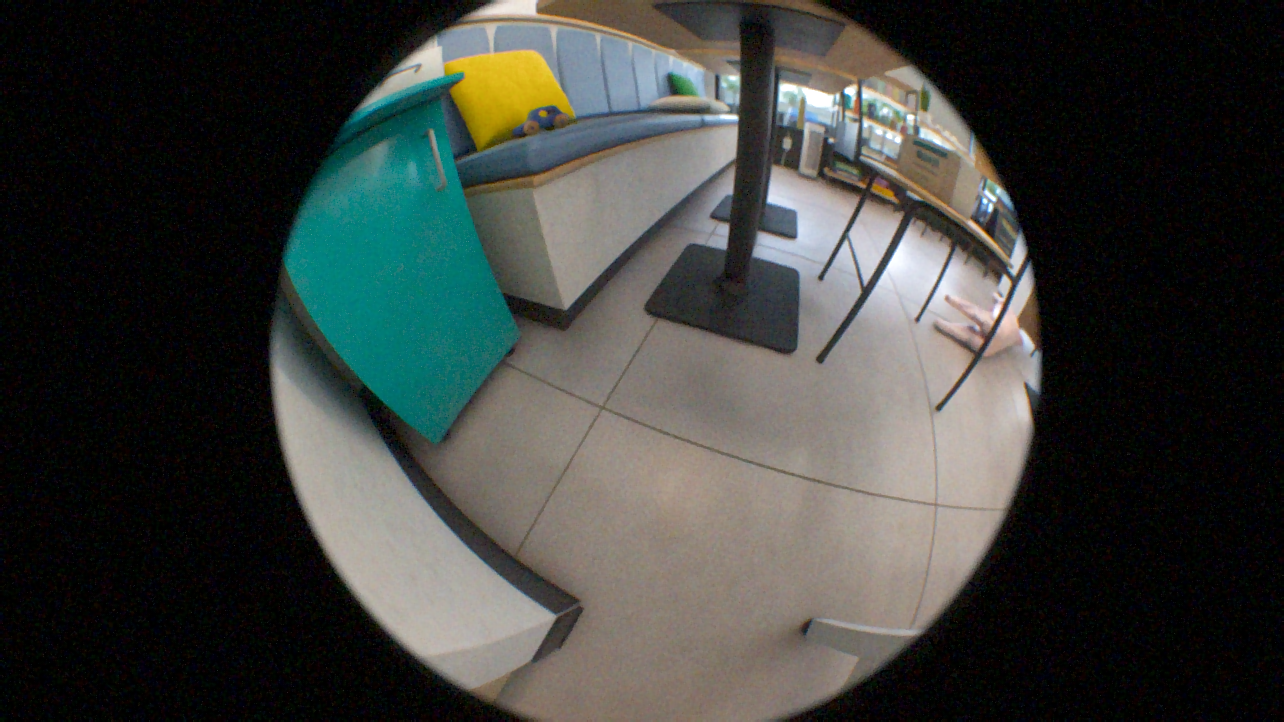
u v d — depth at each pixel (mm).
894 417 478
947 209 220
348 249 180
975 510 249
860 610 230
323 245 134
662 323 691
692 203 1250
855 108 1186
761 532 373
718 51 484
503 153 348
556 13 161
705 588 320
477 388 537
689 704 162
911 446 423
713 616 285
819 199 1468
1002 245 819
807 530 362
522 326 707
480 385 582
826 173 1771
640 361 616
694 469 457
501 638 113
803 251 943
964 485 310
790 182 1702
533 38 398
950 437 407
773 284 767
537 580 306
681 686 193
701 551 362
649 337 662
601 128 441
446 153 268
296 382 120
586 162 462
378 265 241
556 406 546
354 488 137
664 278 789
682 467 460
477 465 453
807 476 428
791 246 965
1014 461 246
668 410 536
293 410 88
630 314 716
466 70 279
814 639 194
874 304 740
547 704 139
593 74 717
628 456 477
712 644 250
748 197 534
